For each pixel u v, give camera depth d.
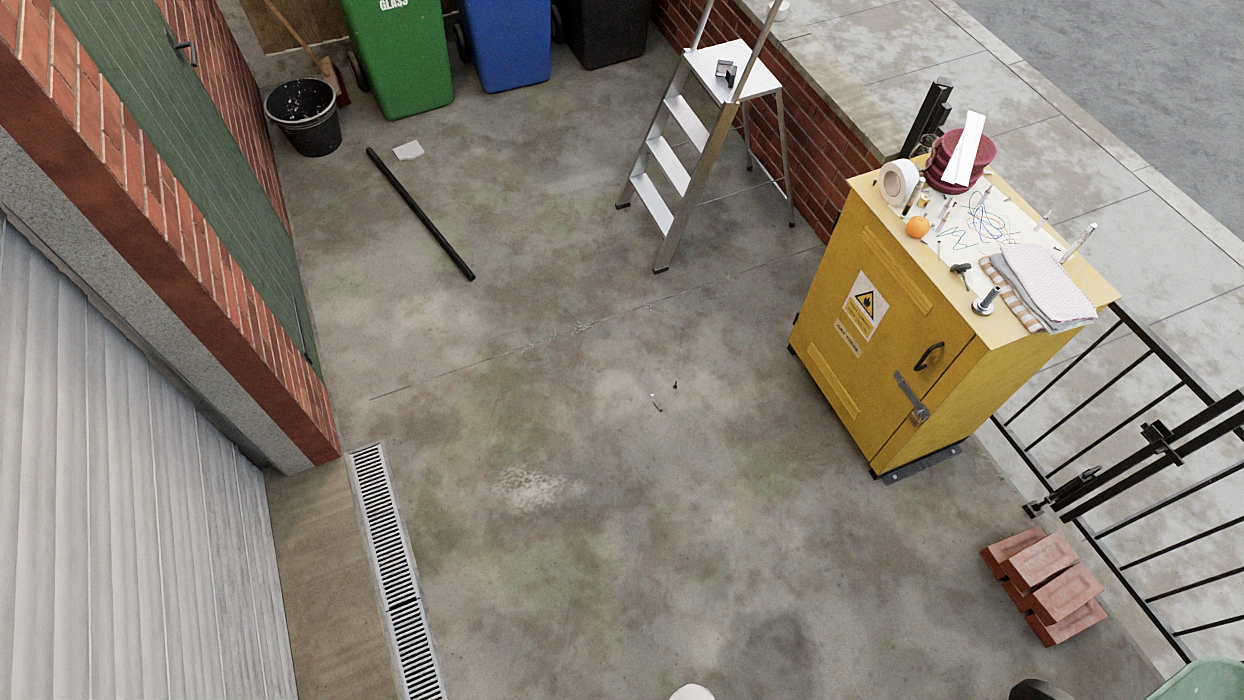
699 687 2.087
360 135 3.460
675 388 2.677
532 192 3.252
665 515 2.408
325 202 3.209
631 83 3.696
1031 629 2.212
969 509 2.426
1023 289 1.755
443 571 2.299
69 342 1.445
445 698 2.095
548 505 2.425
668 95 2.716
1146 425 1.912
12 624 1.028
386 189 3.257
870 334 2.181
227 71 2.923
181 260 1.570
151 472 1.616
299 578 2.284
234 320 1.795
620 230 3.126
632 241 3.091
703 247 3.074
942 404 1.979
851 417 2.464
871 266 2.060
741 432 2.583
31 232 1.379
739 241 3.095
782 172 3.211
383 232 3.111
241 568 1.975
